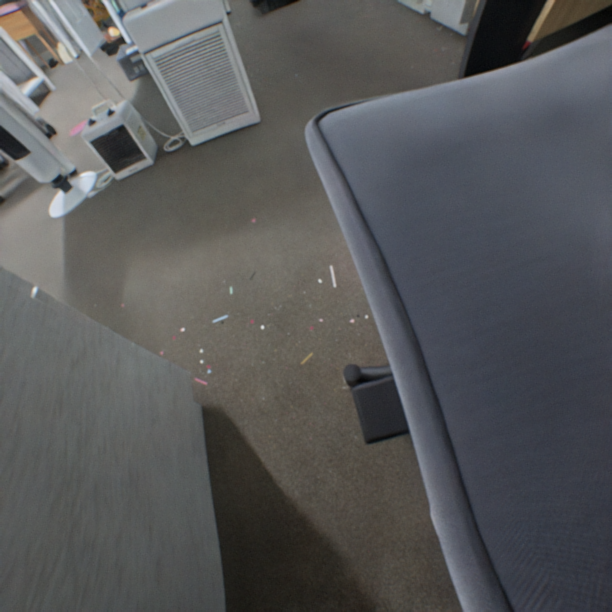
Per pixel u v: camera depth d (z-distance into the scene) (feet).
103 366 1.126
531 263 0.343
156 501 1.140
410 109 0.557
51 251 3.370
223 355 2.100
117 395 1.158
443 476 0.300
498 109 0.487
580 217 0.359
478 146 0.454
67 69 9.537
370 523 1.413
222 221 2.733
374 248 0.460
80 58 9.996
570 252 0.333
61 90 8.045
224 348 2.124
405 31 4.196
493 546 0.252
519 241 0.362
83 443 0.891
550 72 0.513
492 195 0.411
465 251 0.386
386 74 3.535
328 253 2.296
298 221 2.516
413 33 4.095
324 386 1.847
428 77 3.309
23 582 0.625
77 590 0.717
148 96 5.262
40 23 9.734
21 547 0.633
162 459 1.304
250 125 3.499
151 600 0.919
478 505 0.272
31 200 4.386
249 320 2.183
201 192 3.031
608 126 0.417
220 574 1.404
